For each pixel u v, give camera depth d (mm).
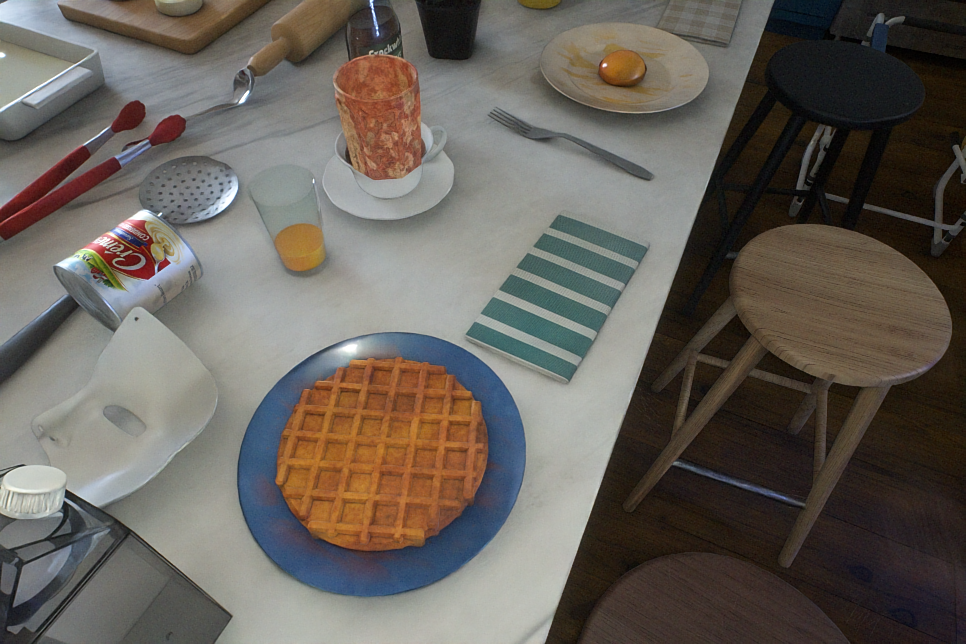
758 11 983
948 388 1644
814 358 906
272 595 446
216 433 524
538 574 456
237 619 436
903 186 2142
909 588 1336
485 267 644
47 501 277
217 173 720
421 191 704
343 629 433
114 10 922
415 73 584
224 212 692
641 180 731
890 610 1308
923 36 2489
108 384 533
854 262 1028
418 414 503
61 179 710
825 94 1329
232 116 802
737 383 1056
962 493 1467
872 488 1472
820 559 1370
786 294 985
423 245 663
